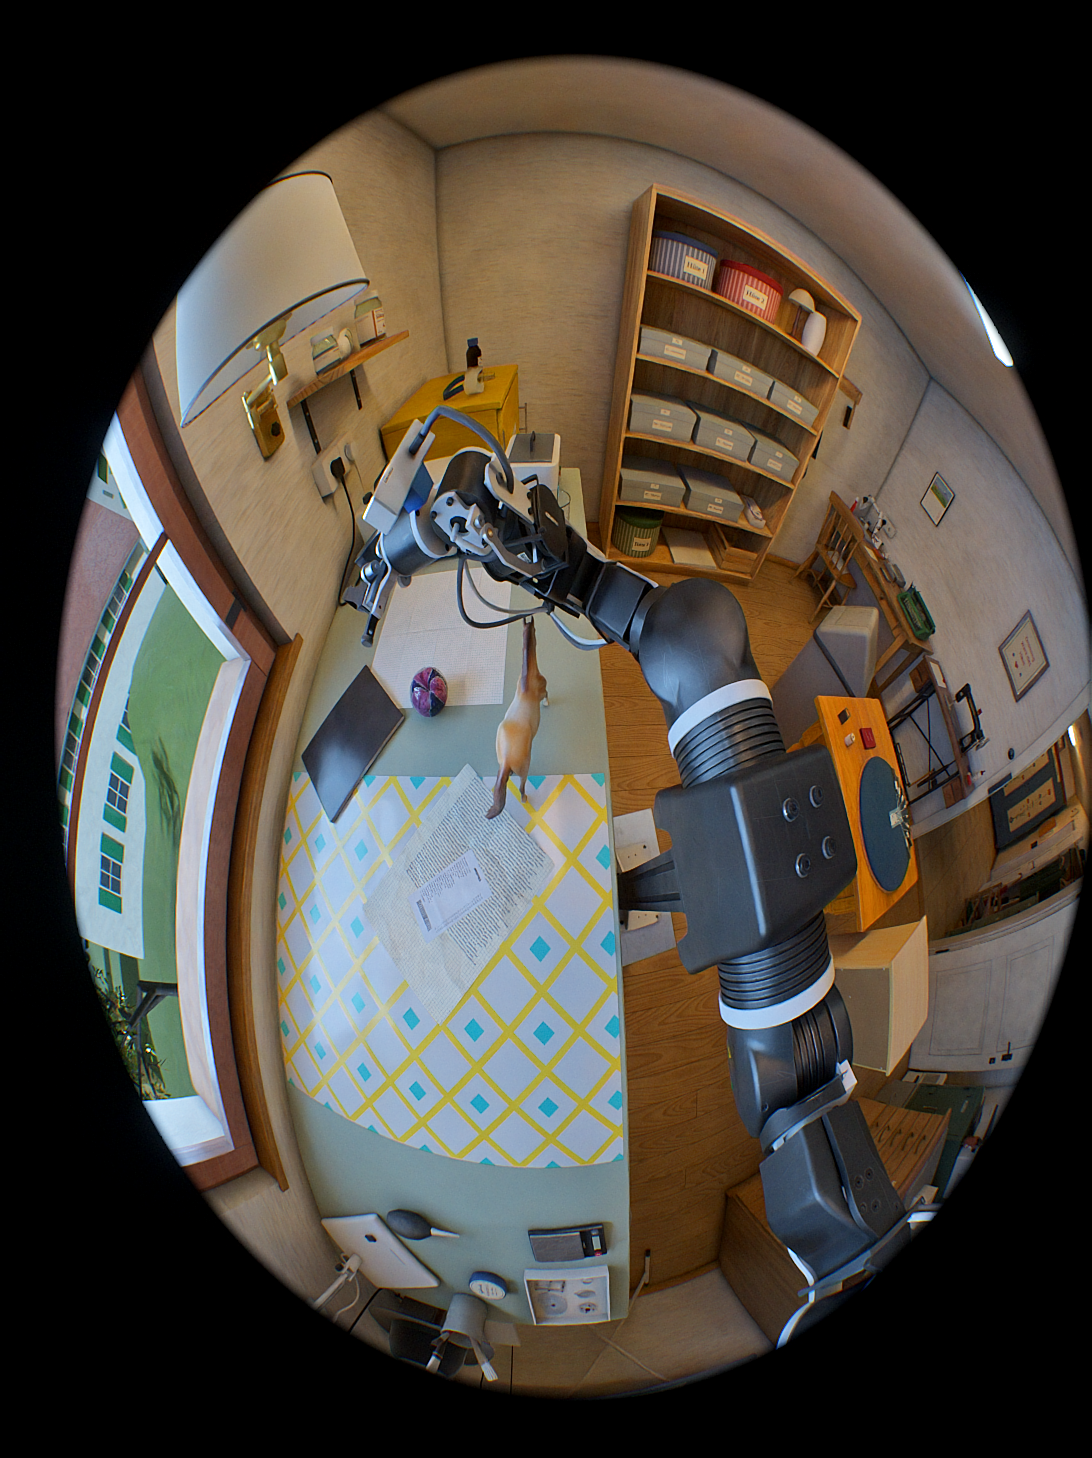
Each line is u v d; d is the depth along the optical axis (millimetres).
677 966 1157
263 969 288
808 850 148
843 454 1329
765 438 1266
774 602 2075
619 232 604
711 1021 1053
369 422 624
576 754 528
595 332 1079
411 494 191
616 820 920
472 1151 263
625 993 1110
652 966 1157
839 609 1121
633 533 1783
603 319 1017
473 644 599
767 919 135
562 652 604
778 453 1229
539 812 487
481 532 218
